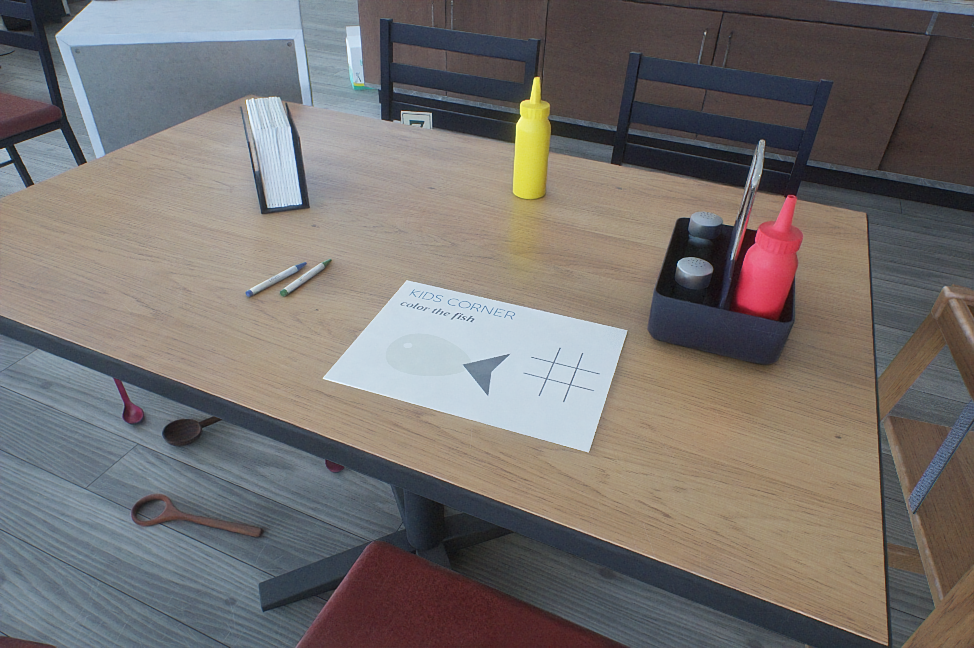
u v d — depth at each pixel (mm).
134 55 1380
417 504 1232
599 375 700
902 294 2232
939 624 715
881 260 2411
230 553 1365
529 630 765
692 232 811
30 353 1854
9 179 2734
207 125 1246
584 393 676
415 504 1233
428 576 816
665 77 1370
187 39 1387
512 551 1389
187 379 677
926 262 2409
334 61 4248
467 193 1045
